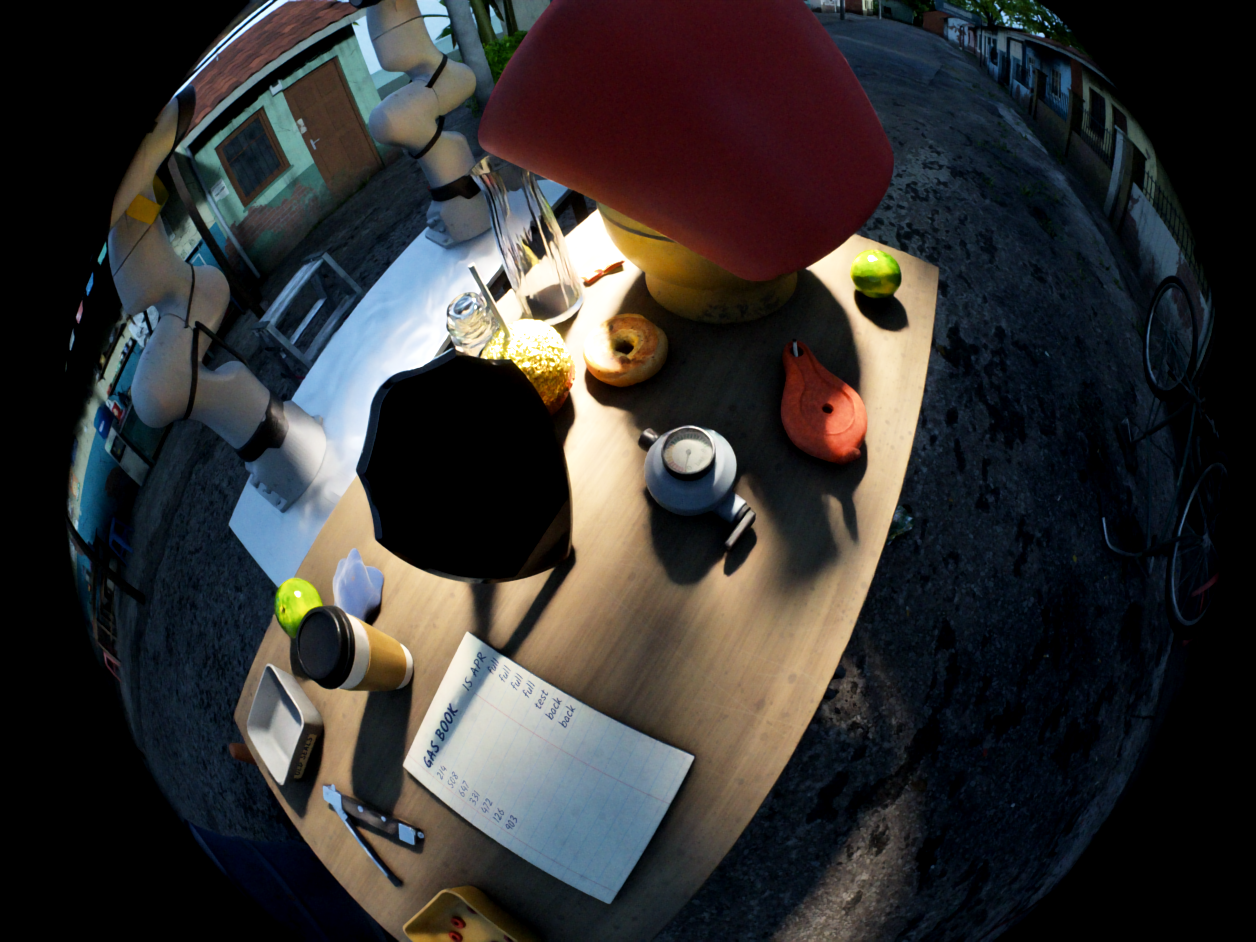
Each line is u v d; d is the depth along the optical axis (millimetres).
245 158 2512
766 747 263
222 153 2122
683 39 59
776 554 336
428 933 165
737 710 281
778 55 64
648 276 488
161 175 1259
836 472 362
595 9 51
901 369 405
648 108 72
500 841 234
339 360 715
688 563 345
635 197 102
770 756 258
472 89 636
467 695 301
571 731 280
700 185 92
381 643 285
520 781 262
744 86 68
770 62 65
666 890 210
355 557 361
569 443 419
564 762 268
